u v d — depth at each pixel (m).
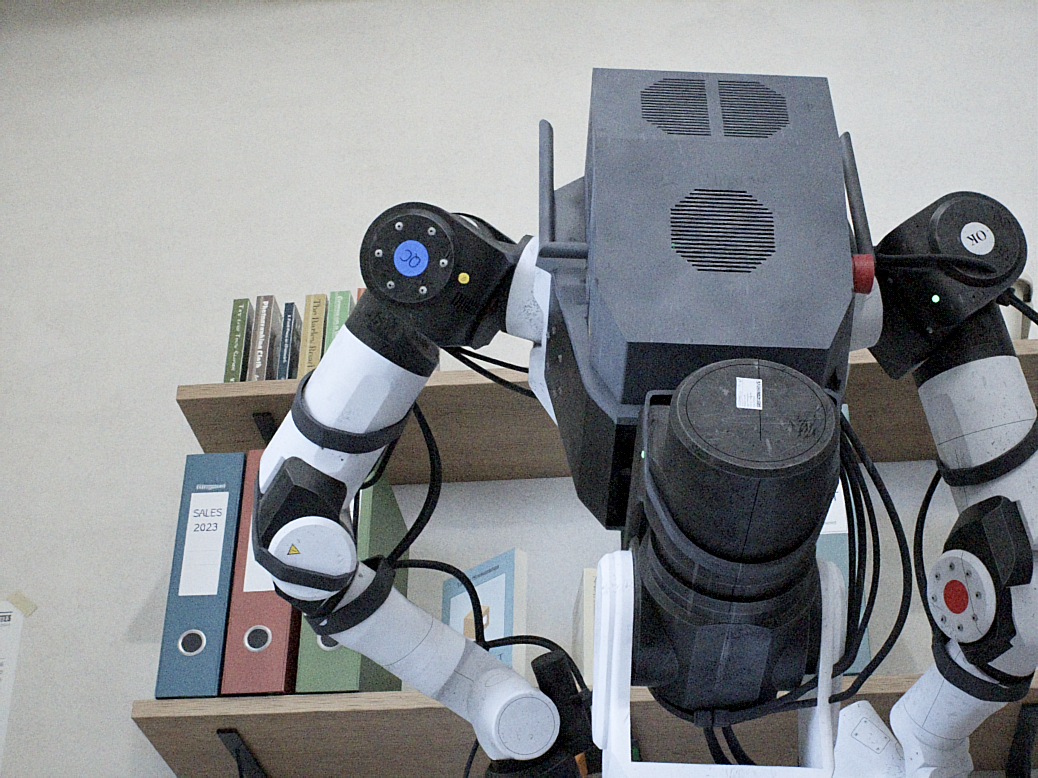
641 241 1.424
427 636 1.709
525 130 2.786
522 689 1.708
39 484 2.554
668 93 1.526
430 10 2.945
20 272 2.762
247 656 2.094
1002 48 2.755
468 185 2.743
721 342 1.378
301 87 2.891
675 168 1.462
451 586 2.255
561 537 2.407
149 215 2.790
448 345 1.575
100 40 3.002
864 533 1.332
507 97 2.826
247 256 2.723
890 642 1.315
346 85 2.881
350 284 2.672
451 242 1.550
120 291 2.718
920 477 2.388
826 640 1.326
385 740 2.123
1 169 2.878
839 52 2.791
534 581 2.378
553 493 2.444
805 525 1.239
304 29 2.958
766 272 1.413
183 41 2.977
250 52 2.945
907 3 2.826
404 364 1.620
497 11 2.925
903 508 2.367
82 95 2.941
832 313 1.395
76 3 3.055
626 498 1.512
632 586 1.328
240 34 2.970
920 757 1.659
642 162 1.464
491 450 2.398
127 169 2.845
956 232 1.572
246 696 2.078
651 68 2.821
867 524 2.362
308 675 2.076
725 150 1.474
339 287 2.671
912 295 1.578
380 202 2.747
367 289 1.574
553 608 2.354
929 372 1.605
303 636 2.103
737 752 1.390
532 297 1.581
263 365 2.422
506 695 1.705
